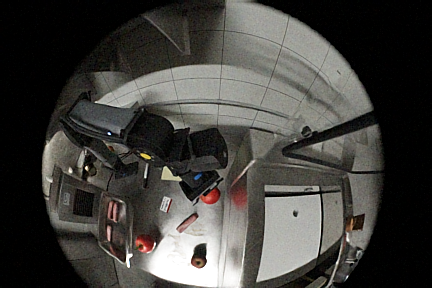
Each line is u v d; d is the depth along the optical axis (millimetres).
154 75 186
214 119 377
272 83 195
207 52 139
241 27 60
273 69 152
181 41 93
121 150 464
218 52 138
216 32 82
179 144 148
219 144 155
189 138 153
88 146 117
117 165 311
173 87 240
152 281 680
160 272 240
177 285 715
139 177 404
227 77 209
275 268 133
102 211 276
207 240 319
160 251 285
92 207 256
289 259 138
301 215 184
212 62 168
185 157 151
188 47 120
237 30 71
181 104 310
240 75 197
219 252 300
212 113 349
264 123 358
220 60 161
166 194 381
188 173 202
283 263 136
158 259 268
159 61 146
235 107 312
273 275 125
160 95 263
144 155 124
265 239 168
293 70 128
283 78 166
